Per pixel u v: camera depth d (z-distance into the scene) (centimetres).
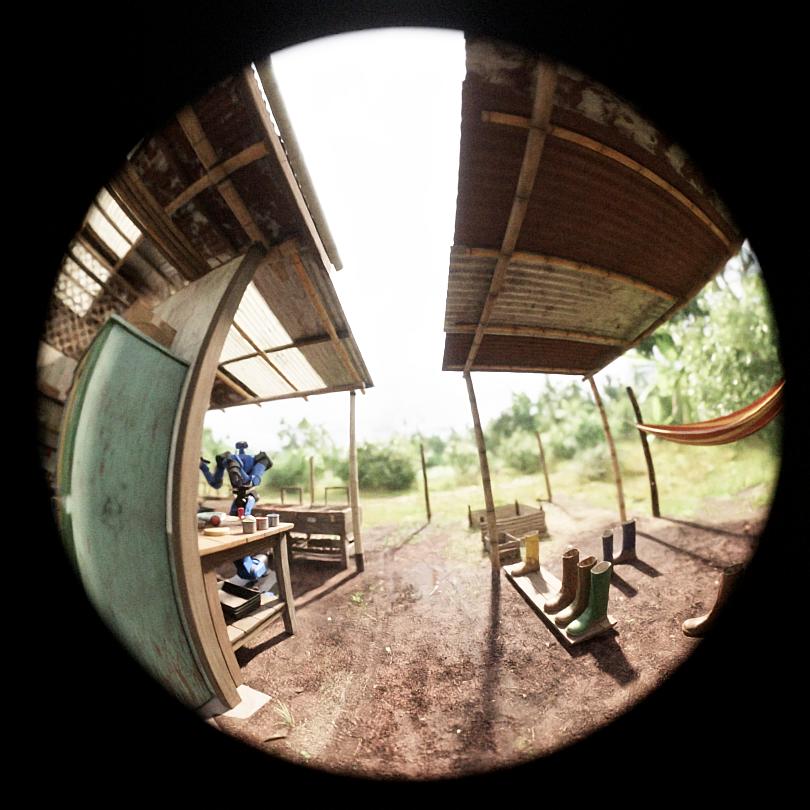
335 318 197.4
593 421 1348.5
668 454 410.8
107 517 22.9
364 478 1381.6
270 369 256.0
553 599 90.8
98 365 26.4
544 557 170.5
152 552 35.5
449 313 169.9
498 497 553.4
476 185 73.4
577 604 73.6
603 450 453.4
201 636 31.7
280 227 112.1
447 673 59.8
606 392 3316.6
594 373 220.5
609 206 61.5
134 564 26.2
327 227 108.0
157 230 60.2
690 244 49.1
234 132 39.9
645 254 76.9
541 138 38.6
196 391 64.7
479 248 107.1
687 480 171.7
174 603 33.7
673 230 50.3
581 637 53.9
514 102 30.7
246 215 82.3
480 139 50.7
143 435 44.6
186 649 25.2
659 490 203.7
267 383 280.6
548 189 66.1
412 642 87.8
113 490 28.2
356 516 222.0
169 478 52.6
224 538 72.9
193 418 62.3
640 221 59.5
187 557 44.2
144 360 45.9
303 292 166.8
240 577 117.0
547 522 277.8
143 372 45.7
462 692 45.9
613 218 66.8
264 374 262.9
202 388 67.9
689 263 61.2
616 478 185.8
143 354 45.3
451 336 200.0
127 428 38.1
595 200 62.2
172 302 96.6
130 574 22.7
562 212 75.6
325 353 242.8
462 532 321.9
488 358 237.0
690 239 46.7
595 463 475.0
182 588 37.7
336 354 246.8
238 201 72.2
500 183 69.5
